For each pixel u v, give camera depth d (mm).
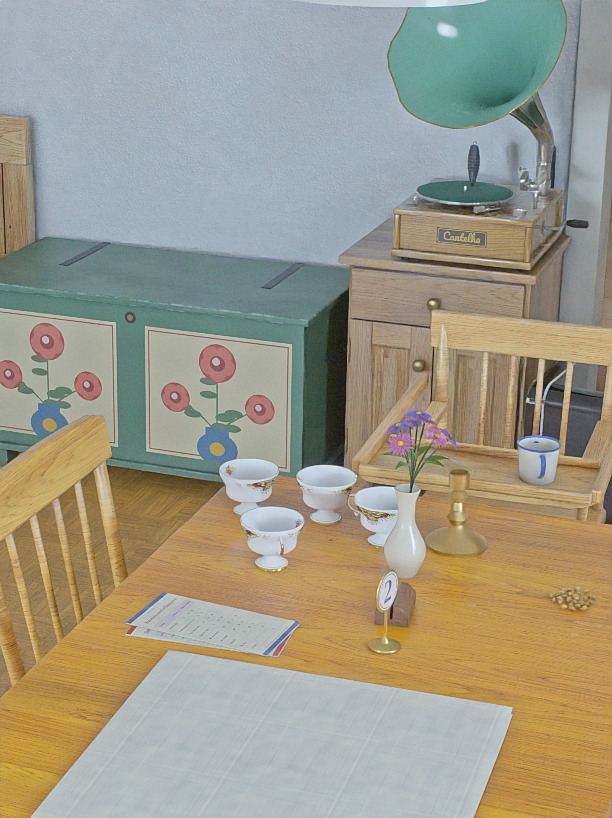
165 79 4930
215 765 1951
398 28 4658
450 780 1931
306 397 4501
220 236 5027
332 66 4753
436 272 4335
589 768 1971
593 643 2266
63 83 5040
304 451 4546
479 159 4448
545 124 4407
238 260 4924
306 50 4764
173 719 2046
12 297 4668
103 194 5110
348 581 2430
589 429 4030
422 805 1882
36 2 4987
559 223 4603
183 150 4980
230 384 4530
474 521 2642
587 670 2195
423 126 4721
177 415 4612
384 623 2230
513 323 3120
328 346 4629
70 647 2225
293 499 2710
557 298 4697
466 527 2619
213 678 2143
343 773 1940
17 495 2497
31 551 4319
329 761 1964
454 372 4426
